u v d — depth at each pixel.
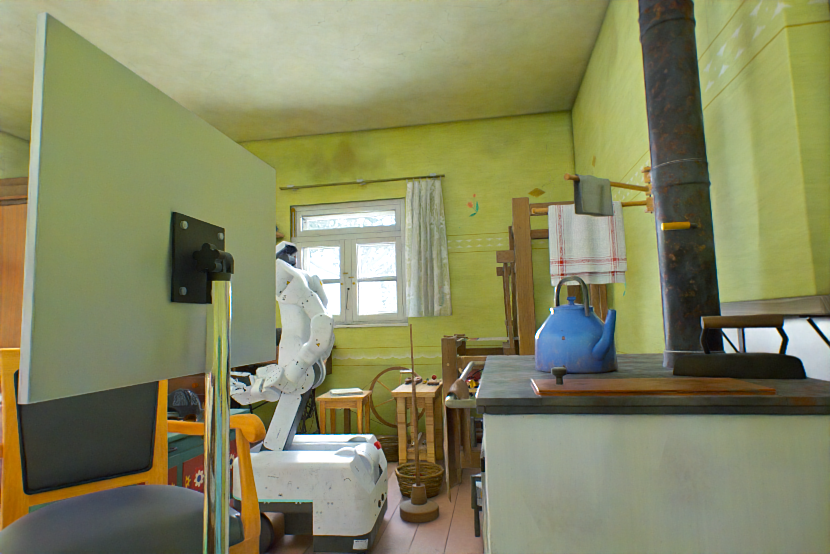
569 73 3.252
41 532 0.964
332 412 3.460
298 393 2.112
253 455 2.076
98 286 0.347
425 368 3.835
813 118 0.914
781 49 0.951
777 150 0.980
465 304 3.827
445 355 2.849
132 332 0.378
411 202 3.867
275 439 2.156
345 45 2.850
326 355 2.484
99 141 0.354
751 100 1.067
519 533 0.747
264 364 3.648
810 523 0.683
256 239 0.585
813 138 0.910
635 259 2.277
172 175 0.434
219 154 0.512
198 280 0.461
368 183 4.057
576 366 1.053
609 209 1.770
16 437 1.181
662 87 1.162
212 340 0.446
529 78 3.303
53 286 0.312
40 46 0.315
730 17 1.142
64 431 1.234
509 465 0.759
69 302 0.323
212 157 0.499
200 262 0.444
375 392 3.885
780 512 0.691
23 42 2.730
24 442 1.188
